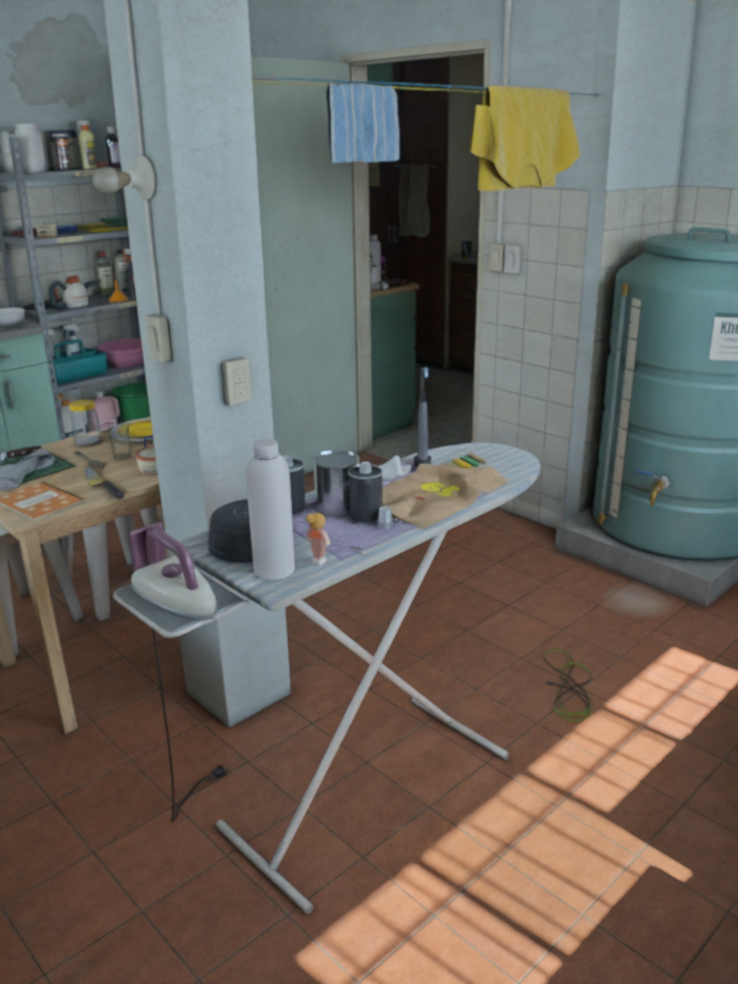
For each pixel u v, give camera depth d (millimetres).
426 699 2426
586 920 1906
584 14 3012
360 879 2029
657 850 2093
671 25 3170
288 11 4115
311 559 1734
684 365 2990
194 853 2108
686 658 2870
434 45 3539
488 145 2701
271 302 3985
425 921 1914
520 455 2275
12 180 3871
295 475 1881
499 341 3756
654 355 3053
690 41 3298
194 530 2346
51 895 1983
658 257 3064
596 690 2715
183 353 2110
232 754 2455
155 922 1915
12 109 4039
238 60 1947
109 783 2343
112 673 2834
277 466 1574
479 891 1990
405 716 2610
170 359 2156
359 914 1934
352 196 4226
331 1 3889
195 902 1968
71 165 4196
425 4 3509
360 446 4775
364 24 3785
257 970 1800
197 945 1858
